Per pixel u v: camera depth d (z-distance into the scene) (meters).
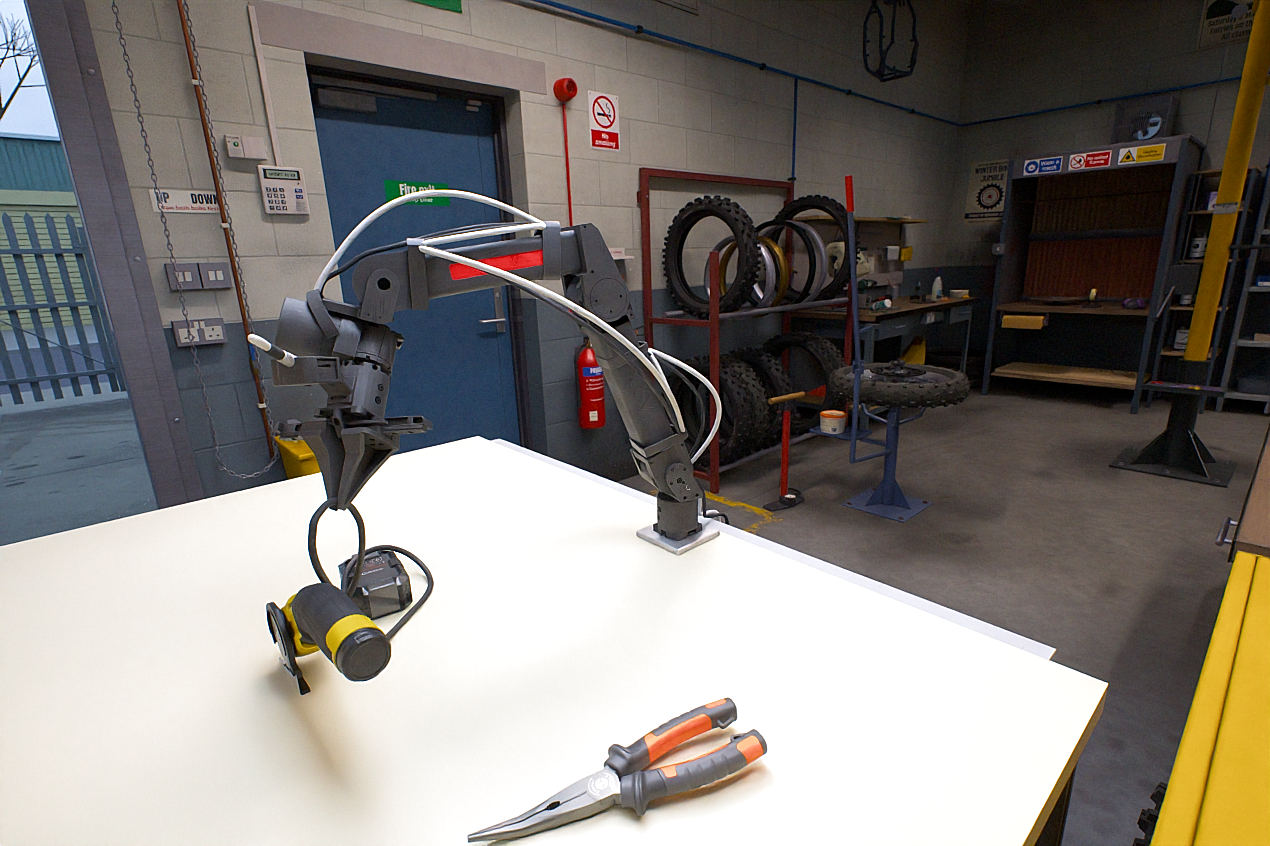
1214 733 0.310
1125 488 3.315
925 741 0.518
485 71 2.692
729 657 0.636
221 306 2.192
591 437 3.482
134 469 4.239
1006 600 2.304
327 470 0.620
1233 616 0.405
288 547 0.925
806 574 0.795
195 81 2.005
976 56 5.752
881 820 0.448
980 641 0.647
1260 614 0.406
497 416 3.271
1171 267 3.440
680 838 0.439
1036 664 0.609
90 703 0.600
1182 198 4.549
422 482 1.185
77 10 1.808
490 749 0.526
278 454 2.291
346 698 0.595
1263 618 0.401
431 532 0.960
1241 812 0.266
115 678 0.636
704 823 0.450
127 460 4.453
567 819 0.450
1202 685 0.343
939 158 5.830
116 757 0.531
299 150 2.271
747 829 0.444
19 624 0.743
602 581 0.795
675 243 3.497
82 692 0.617
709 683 0.598
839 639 0.659
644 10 3.216
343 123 2.532
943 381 2.799
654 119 3.389
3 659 0.675
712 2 3.529
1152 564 2.524
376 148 2.634
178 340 2.090
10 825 0.469
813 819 0.450
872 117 4.902
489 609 0.740
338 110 2.511
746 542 0.890
